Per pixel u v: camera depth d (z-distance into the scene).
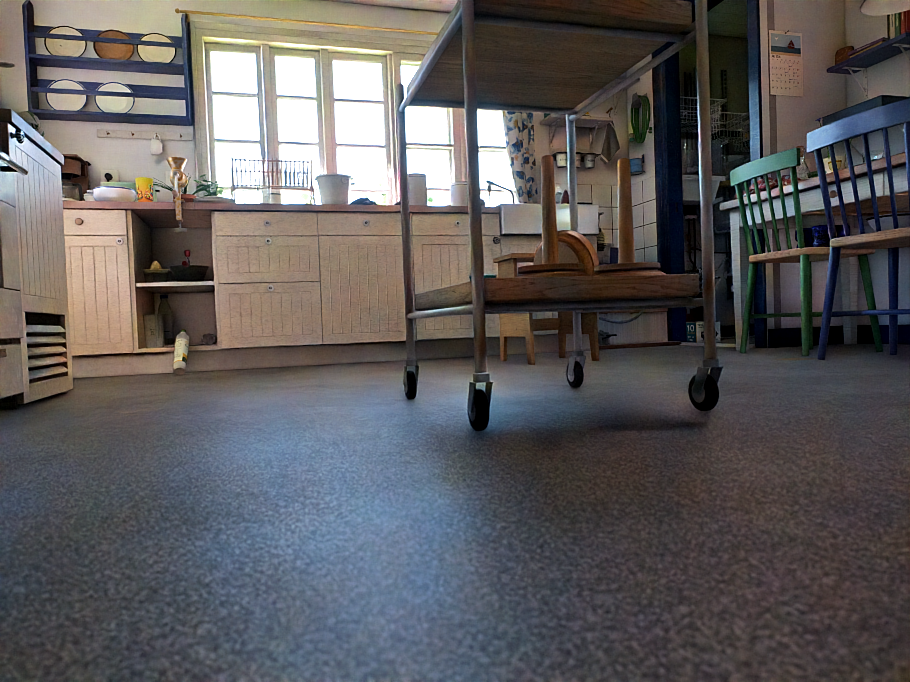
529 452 0.949
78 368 3.114
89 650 0.400
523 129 4.266
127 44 3.661
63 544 0.608
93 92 3.530
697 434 1.039
